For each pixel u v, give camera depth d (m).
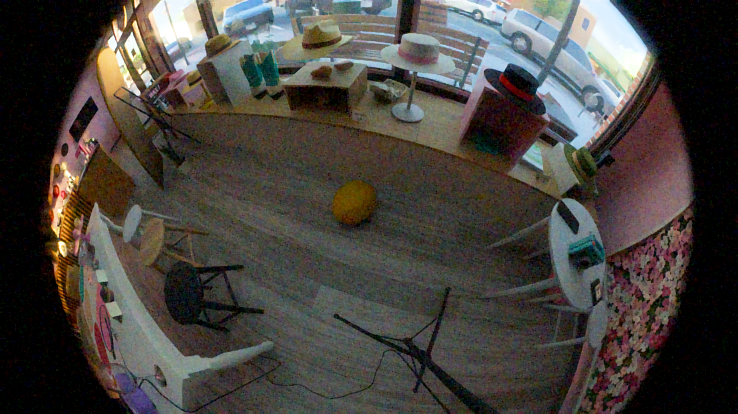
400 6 0.622
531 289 0.596
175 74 0.850
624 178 0.643
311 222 1.163
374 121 0.916
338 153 1.134
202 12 0.539
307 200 1.225
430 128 0.910
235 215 1.165
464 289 1.009
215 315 0.870
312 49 0.639
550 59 1.622
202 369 0.299
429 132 0.896
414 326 0.925
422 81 1.023
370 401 0.726
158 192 1.235
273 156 1.381
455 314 0.948
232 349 0.792
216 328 0.726
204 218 1.145
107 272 0.232
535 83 0.480
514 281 1.017
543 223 0.646
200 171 1.330
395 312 0.958
